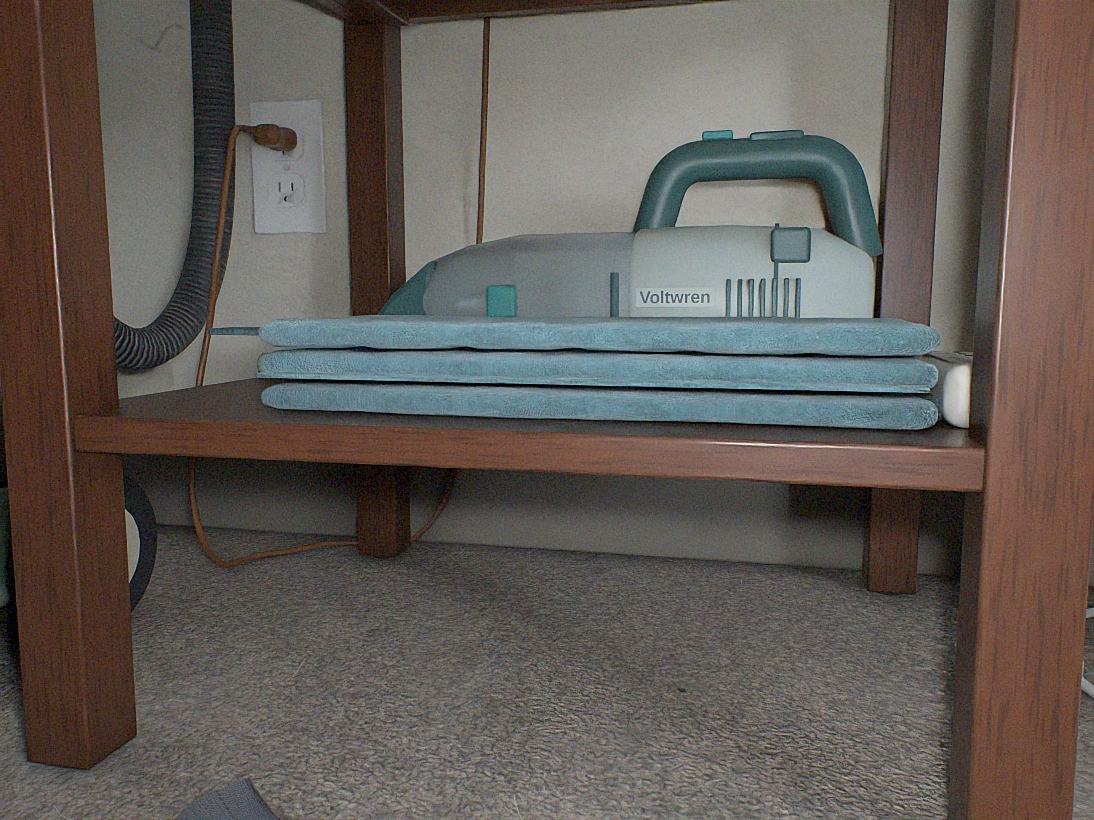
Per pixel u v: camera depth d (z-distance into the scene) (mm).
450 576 723
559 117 762
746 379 366
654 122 745
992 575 321
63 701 421
